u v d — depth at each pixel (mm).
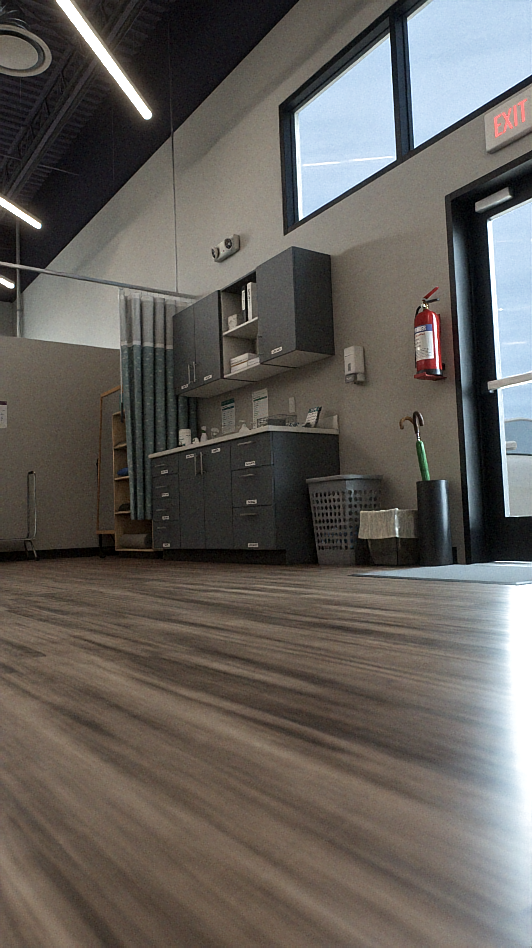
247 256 5874
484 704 972
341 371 4867
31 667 1371
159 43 7311
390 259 4482
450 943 427
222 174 6225
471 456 3996
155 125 7371
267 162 5643
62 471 7605
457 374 4021
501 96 3802
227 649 1490
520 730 848
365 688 1093
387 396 4493
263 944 434
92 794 693
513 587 2571
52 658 1462
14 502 7291
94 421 7857
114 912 477
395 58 4468
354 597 2434
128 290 7911
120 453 7173
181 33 6903
